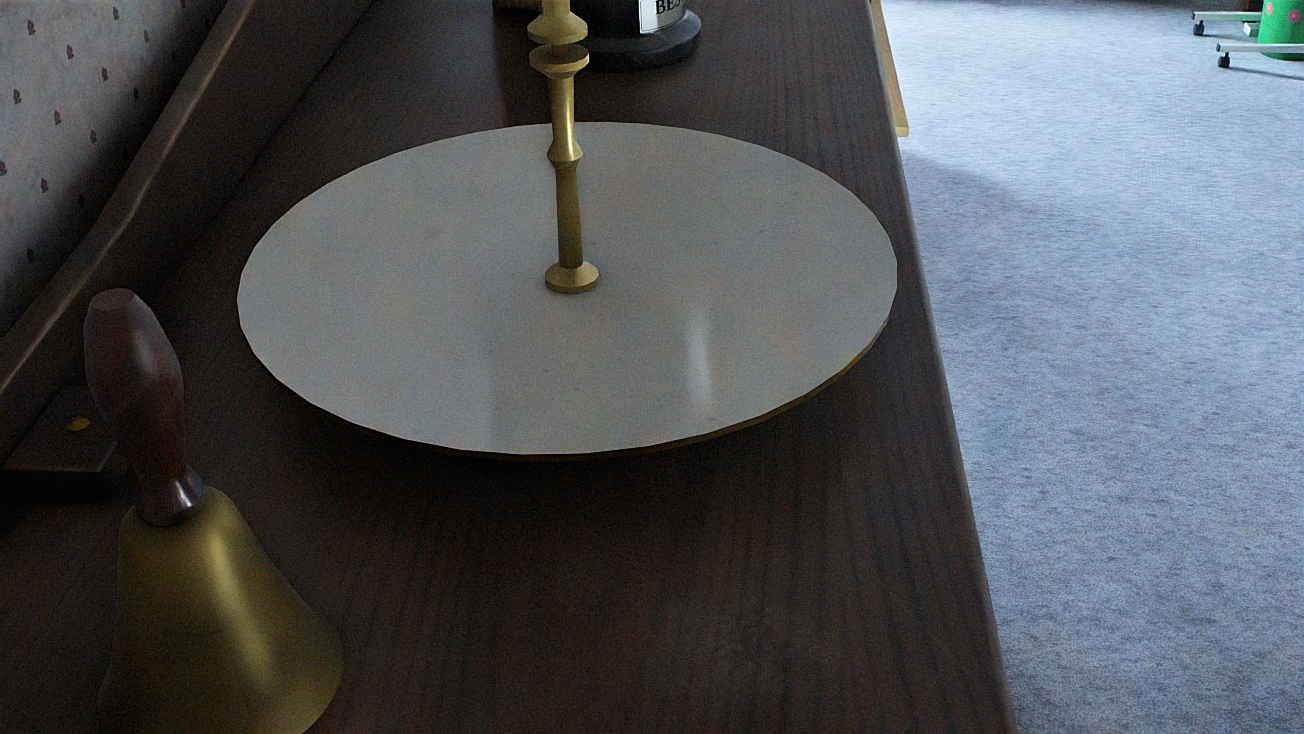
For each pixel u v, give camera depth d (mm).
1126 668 2354
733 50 793
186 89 604
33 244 533
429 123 709
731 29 823
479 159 609
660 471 459
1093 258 3575
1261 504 2720
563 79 478
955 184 3957
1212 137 4209
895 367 510
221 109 626
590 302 518
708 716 368
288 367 463
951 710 369
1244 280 3468
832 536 430
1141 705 2283
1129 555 2598
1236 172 3998
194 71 615
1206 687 2315
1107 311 3350
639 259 545
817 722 366
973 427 2952
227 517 347
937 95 4522
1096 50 4850
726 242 555
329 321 499
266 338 479
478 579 415
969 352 3203
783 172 589
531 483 455
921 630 395
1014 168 4042
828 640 392
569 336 497
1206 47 4860
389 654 389
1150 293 3420
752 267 537
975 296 3419
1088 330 3277
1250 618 2452
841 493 448
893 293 497
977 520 2691
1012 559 2593
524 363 482
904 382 502
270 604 360
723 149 609
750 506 443
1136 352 3193
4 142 510
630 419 441
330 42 787
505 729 366
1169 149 4139
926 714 368
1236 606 2478
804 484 452
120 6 602
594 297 521
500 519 439
